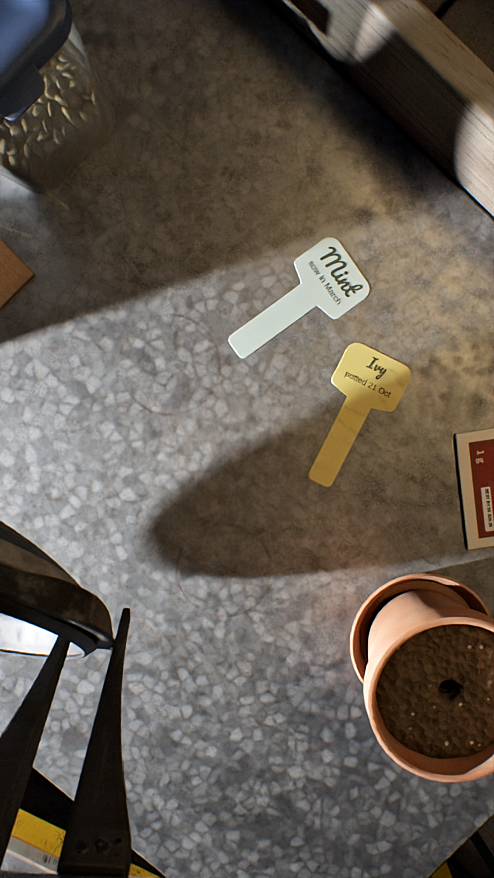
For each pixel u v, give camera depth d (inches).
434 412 18.11
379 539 18.52
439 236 17.57
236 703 19.09
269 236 17.60
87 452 18.29
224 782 19.37
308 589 18.70
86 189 17.50
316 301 17.77
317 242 17.61
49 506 18.47
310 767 19.30
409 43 13.73
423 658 15.65
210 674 19.00
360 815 19.46
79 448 18.28
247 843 19.59
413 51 13.81
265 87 17.18
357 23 14.55
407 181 17.42
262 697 19.07
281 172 17.42
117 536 18.56
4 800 9.82
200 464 18.31
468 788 19.34
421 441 18.20
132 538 18.56
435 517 18.44
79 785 10.13
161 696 19.09
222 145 17.35
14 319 17.89
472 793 19.36
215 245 17.64
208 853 19.63
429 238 17.58
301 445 18.23
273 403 18.11
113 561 18.64
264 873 19.69
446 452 18.23
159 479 18.37
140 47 17.09
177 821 19.52
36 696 11.53
